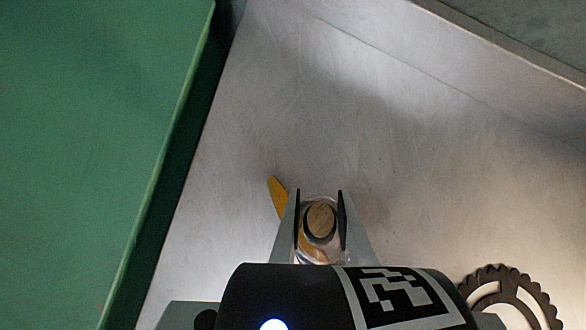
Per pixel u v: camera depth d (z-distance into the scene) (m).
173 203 0.378
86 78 0.288
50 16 0.290
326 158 0.313
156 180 0.298
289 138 0.312
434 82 0.324
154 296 0.295
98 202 0.281
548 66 0.246
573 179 0.325
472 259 0.313
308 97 0.316
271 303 0.052
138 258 0.327
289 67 0.317
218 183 0.305
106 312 0.277
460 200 0.317
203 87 0.359
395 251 0.310
